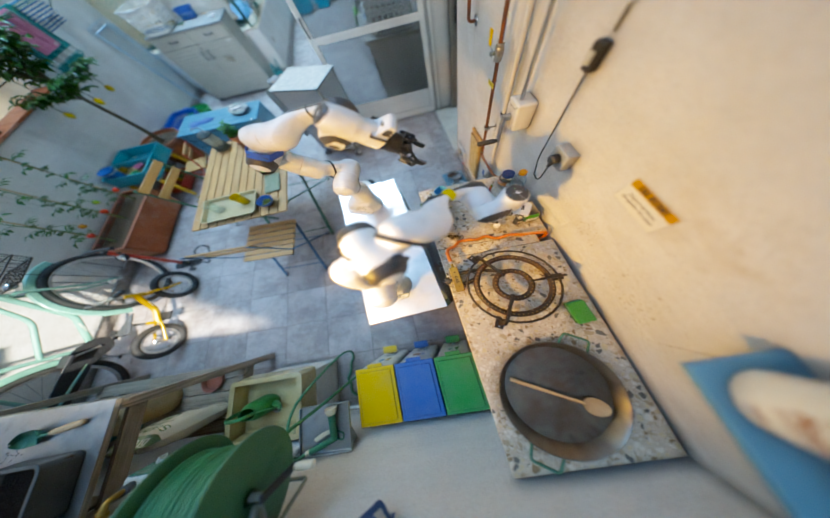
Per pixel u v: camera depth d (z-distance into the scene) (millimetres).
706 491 547
